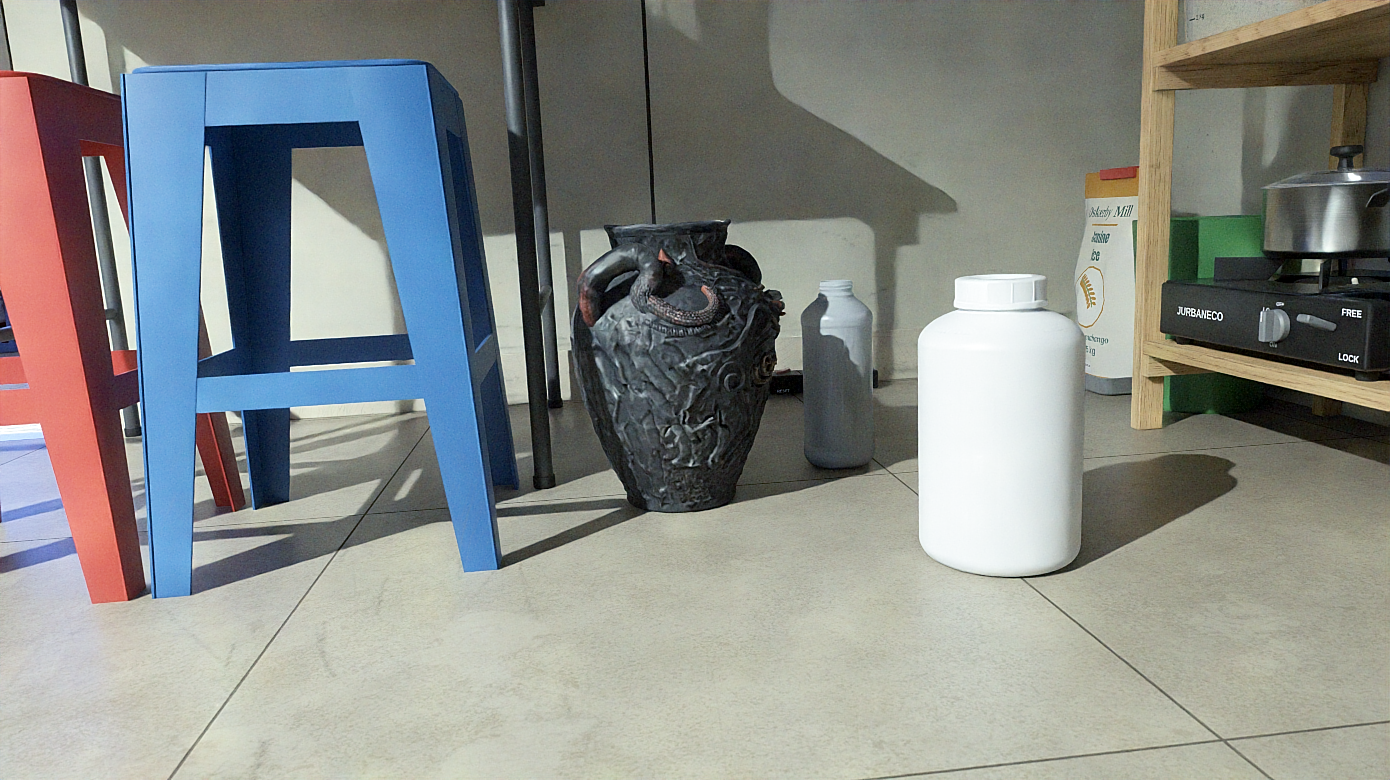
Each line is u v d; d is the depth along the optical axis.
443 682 0.667
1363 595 0.737
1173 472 1.088
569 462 1.265
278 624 0.781
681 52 1.631
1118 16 1.706
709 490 1.021
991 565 0.796
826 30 1.652
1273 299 1.031
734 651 0.693
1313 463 1.097
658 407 0.960
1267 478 1.048
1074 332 0.782
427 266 0.844
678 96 1.642
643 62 1.626
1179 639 0.679
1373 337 0.911
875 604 0.764
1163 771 0.524
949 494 0.807
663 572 0.855
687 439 0.978
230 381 0.837
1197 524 0.913
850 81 1.671
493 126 1.616
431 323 0.850
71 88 0.858
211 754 0.588
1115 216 1.580
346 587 0.855
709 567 0.862
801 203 1.697
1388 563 0.797
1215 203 1.565
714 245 0.997
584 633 0.736
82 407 0.825
